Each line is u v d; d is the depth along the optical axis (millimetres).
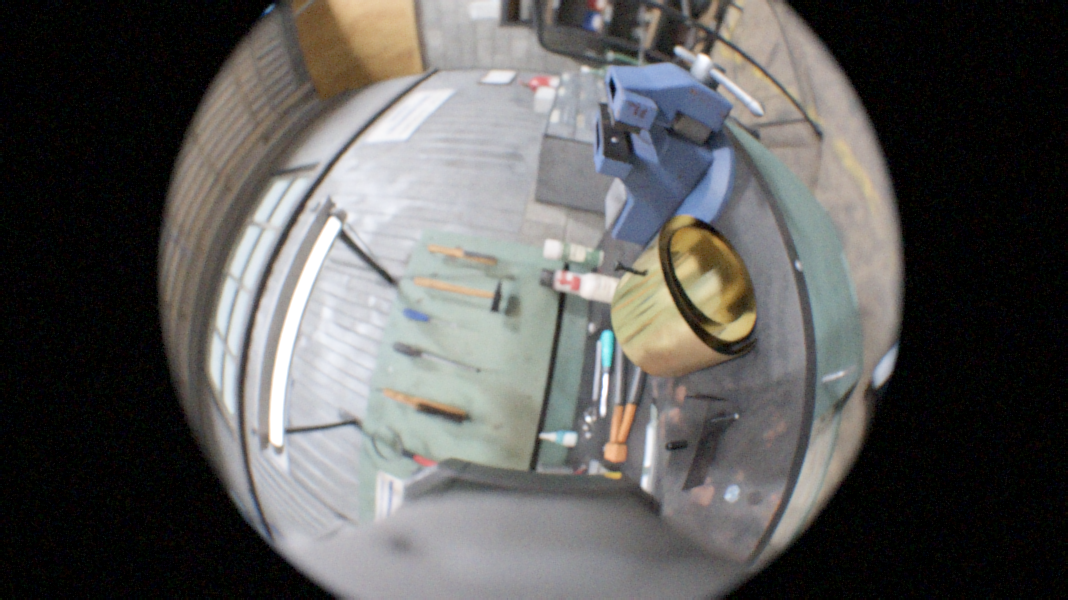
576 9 1124
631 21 1007
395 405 612
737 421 128
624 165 227
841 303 130
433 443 575
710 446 138
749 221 167
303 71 1455
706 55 894
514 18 1239
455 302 777
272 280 767
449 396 647
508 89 1617
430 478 67
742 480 82
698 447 139
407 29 1287
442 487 55
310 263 354
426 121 1347
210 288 598
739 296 162
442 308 765
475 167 1118
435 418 612
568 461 569
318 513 307
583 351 753
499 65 1853
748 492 67
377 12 924
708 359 136
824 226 217
